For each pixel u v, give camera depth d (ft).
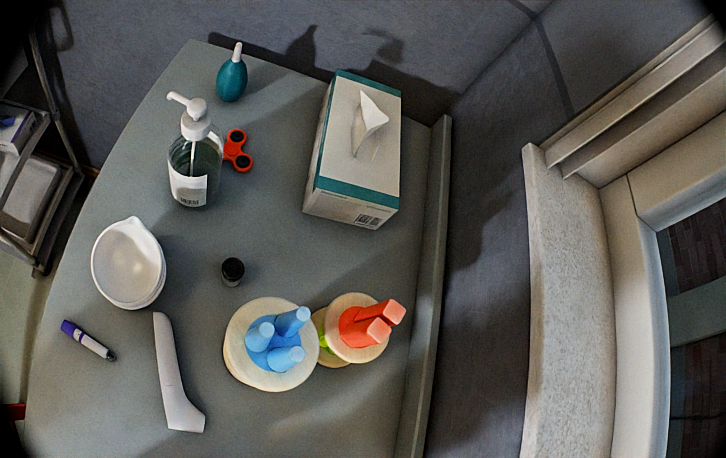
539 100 1.390
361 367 1.540
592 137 1.113
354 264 1.704
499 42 1.750
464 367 1.357
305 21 1.810
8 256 2.757
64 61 1.959
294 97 1.901
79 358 1.024
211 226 1.473
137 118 1.460
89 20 1.640
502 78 1.733
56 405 0.896
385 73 2.114
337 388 1.462
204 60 1.736
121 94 2.395
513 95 1.596
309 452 1.307
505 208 1.440
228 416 1.231
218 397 1.243
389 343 1.636
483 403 1.178
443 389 1.427
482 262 1.482
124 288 1.114
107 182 1.305
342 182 1.535
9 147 1.866
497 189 1.532
